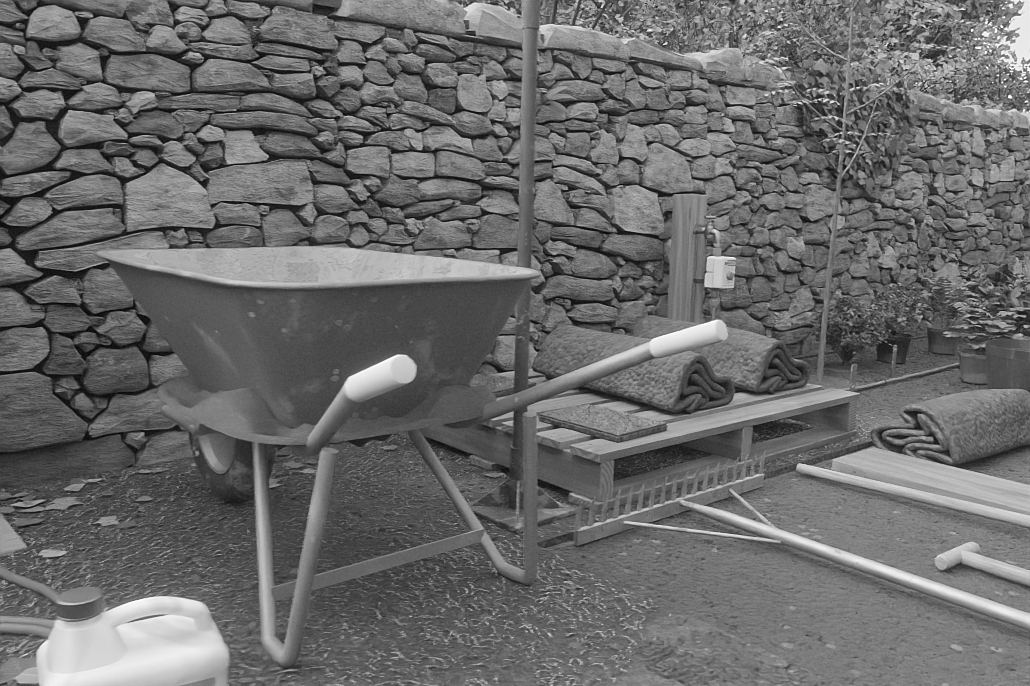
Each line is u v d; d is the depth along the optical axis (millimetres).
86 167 2279
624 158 3644
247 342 1427
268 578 1504
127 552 1838
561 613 1618
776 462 2602
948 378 4031
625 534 2051
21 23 2220
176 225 2439
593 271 3489
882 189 4916
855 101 4573
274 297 1338
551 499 2124
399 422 1557
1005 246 6024
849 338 4038
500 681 1385
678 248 3601
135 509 2085
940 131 5336
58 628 977
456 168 3023
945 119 5312
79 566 1765
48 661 974
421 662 1435
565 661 1450
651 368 2591
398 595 1662
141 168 2380
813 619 1663
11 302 2189
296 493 2224
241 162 2556
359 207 2806
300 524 2017
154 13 2388
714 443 2581
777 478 2510
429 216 3038
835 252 4628
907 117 4957
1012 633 1627
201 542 1900
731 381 2657
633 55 3543
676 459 2605
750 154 4106
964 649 1565
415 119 2934
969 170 5585
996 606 1636
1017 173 6036
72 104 2249
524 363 2061
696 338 1400
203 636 1046
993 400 2817
